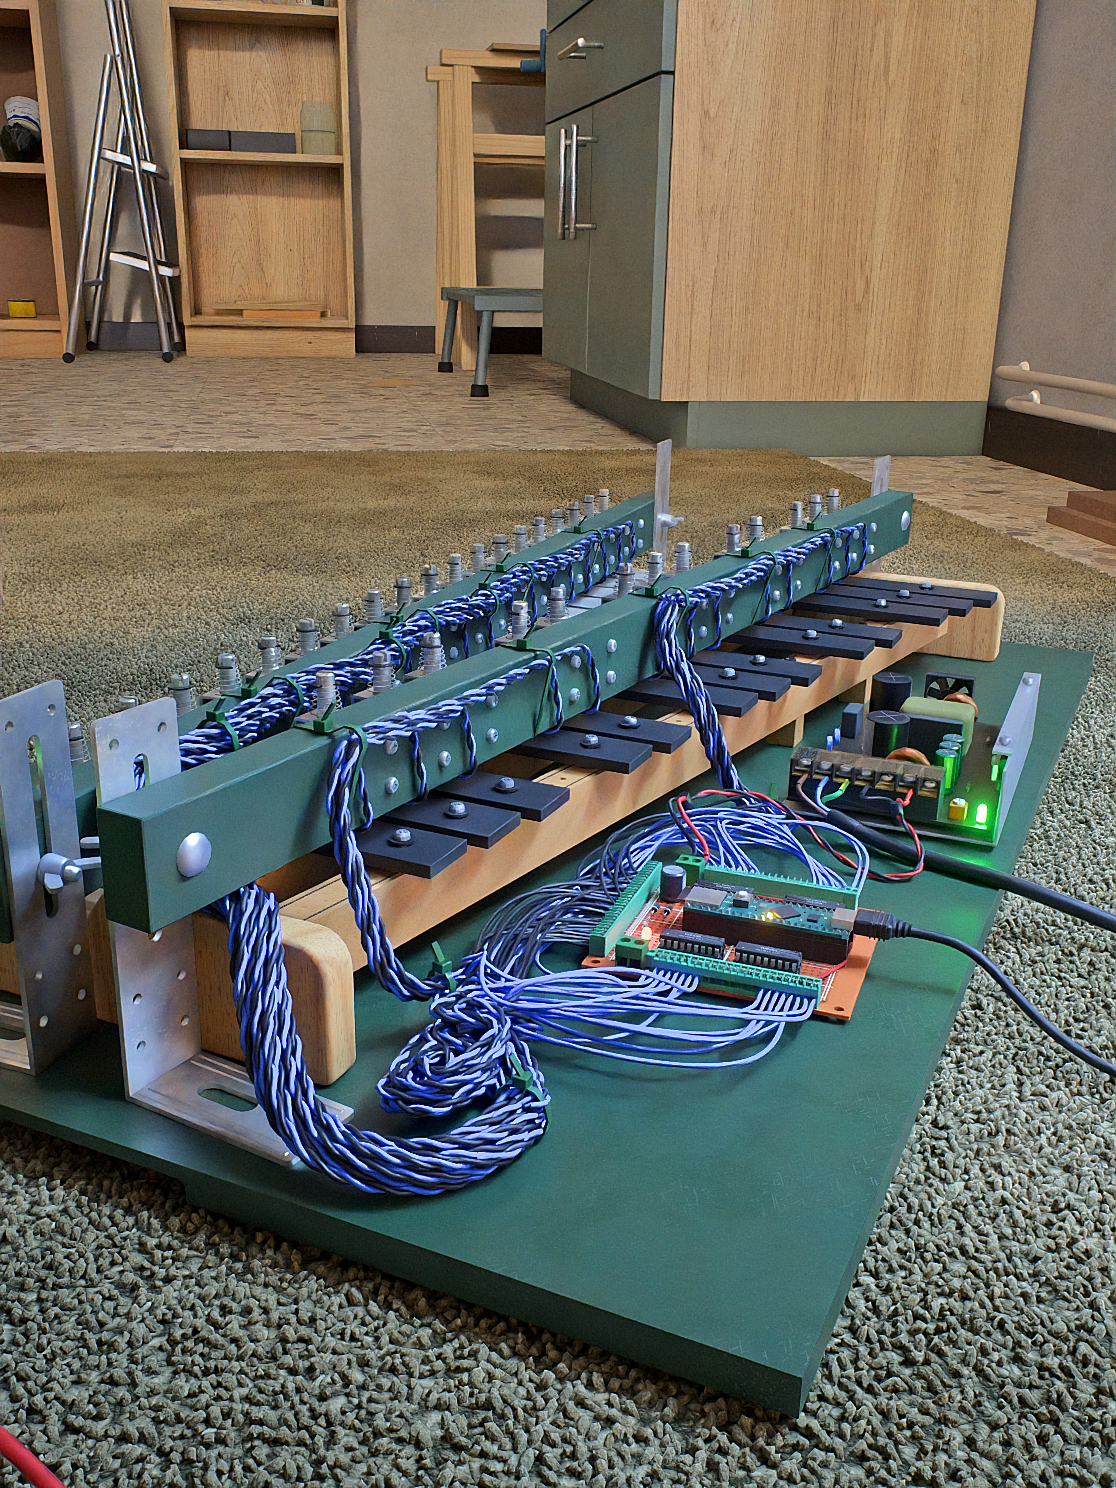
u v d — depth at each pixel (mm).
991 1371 349
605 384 2494
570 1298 346
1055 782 747
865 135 1919
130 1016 415
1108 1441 330
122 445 2018
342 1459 318
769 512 1527
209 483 1631
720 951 499
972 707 700
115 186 3665
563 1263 358
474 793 530
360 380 3115
